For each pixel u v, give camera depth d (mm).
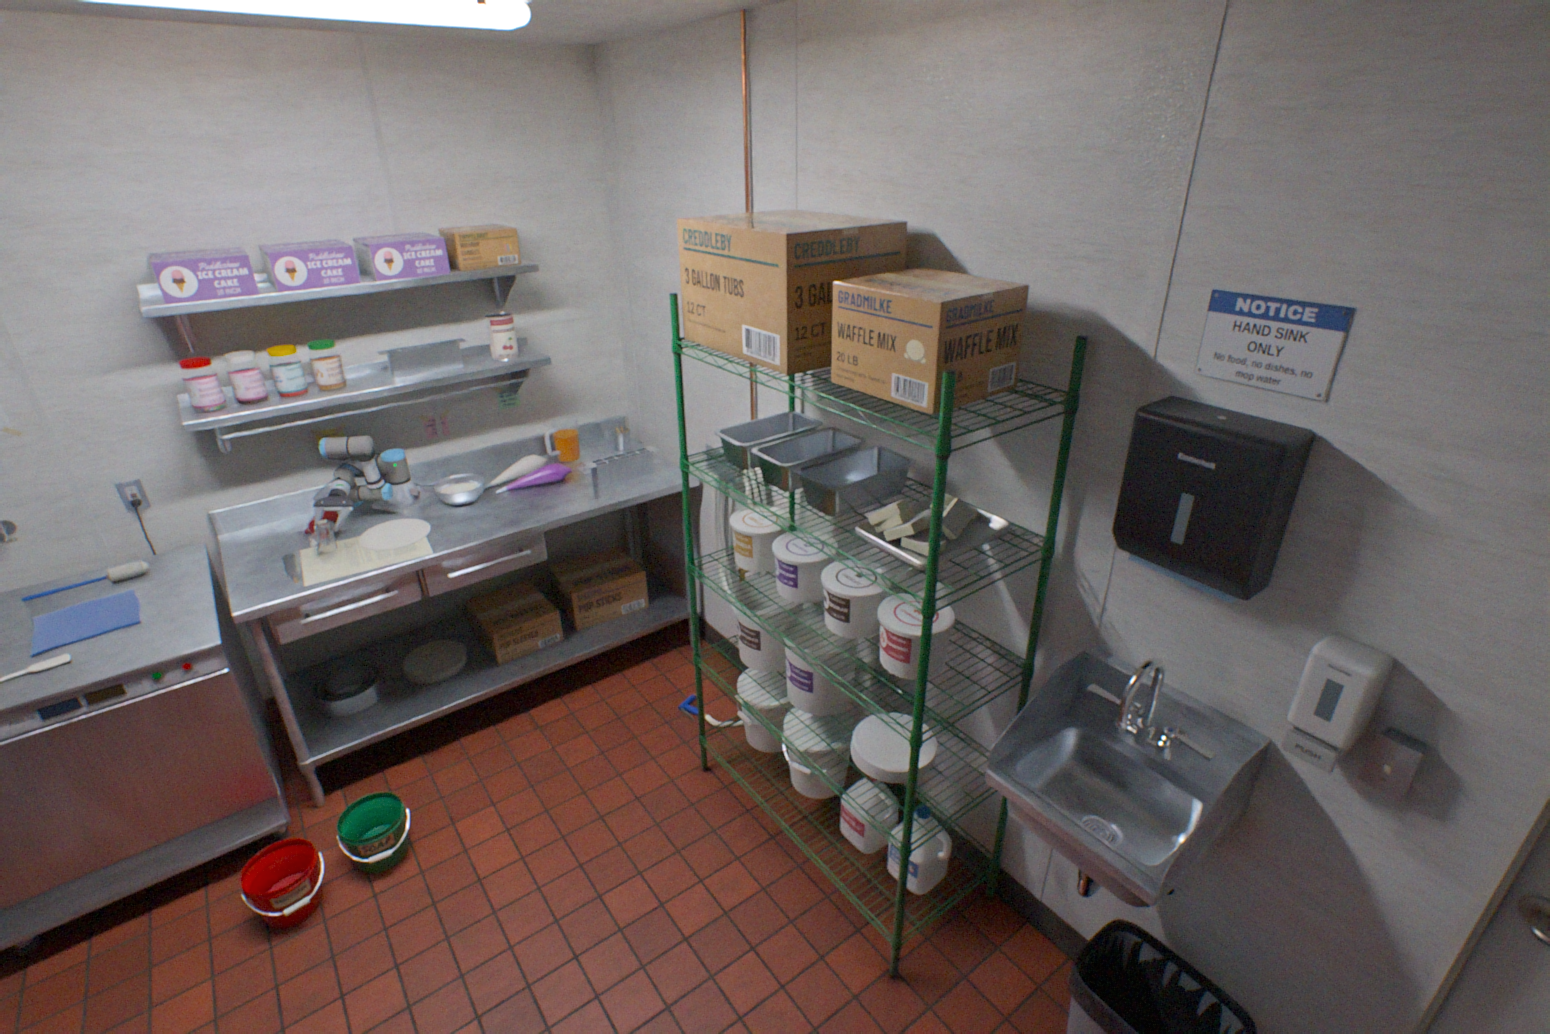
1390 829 1498
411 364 3007
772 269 1865
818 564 2321
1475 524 1267
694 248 2119
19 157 2329
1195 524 1518
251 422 2912
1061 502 1918
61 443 2609
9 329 2442
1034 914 2395
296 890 2400
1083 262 1699
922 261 2071
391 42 2765
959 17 1781
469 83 2954
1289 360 1418
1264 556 1473
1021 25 1665
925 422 2225
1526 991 1455
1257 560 1456
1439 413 1266
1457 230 1190
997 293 1643
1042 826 1770
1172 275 1551
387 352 2962
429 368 3052
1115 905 2124
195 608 2491
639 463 3368
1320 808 1596
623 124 3146
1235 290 1463
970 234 1922
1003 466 2036
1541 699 1261
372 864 2595
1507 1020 1494
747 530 2494
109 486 2725
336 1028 2168
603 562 3685
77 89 2351
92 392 2610
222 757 2445
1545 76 1077
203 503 2910
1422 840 1459
